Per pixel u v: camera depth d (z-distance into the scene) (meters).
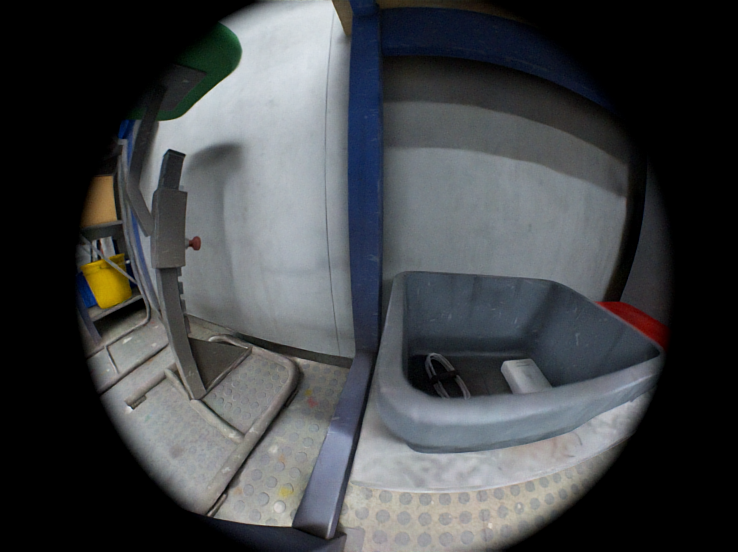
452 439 0.069
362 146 0.218
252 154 0.305
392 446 0.152
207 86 0.165
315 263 0.373
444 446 0.119
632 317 0.139
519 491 0.132
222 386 0.344
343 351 0.449
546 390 0.066
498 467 0.108
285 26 0.166
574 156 0.196
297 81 0.234
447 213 0.297
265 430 0.255
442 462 0.128
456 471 0.116
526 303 0.251
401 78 0.215
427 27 0.128
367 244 0.269
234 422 0.263
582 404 0.050
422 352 0.297
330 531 0.073
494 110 0.209
